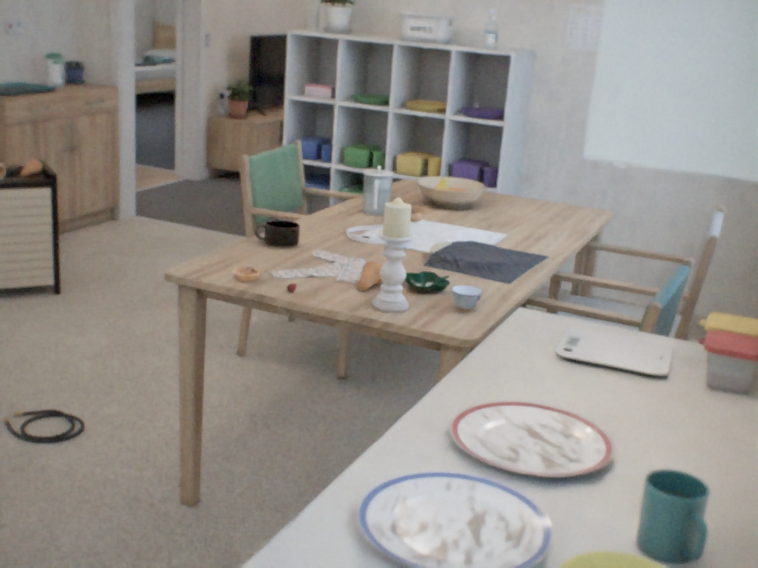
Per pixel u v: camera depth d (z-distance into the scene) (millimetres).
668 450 1543
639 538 1254
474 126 5061
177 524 2858
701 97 982
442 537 1243
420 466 1433
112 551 2703
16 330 4250
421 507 1311
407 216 2474
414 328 2421
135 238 5821
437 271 2919
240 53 7777
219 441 3382
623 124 1021
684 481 1269
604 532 1292
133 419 3498
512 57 4540
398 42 4759
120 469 3145
